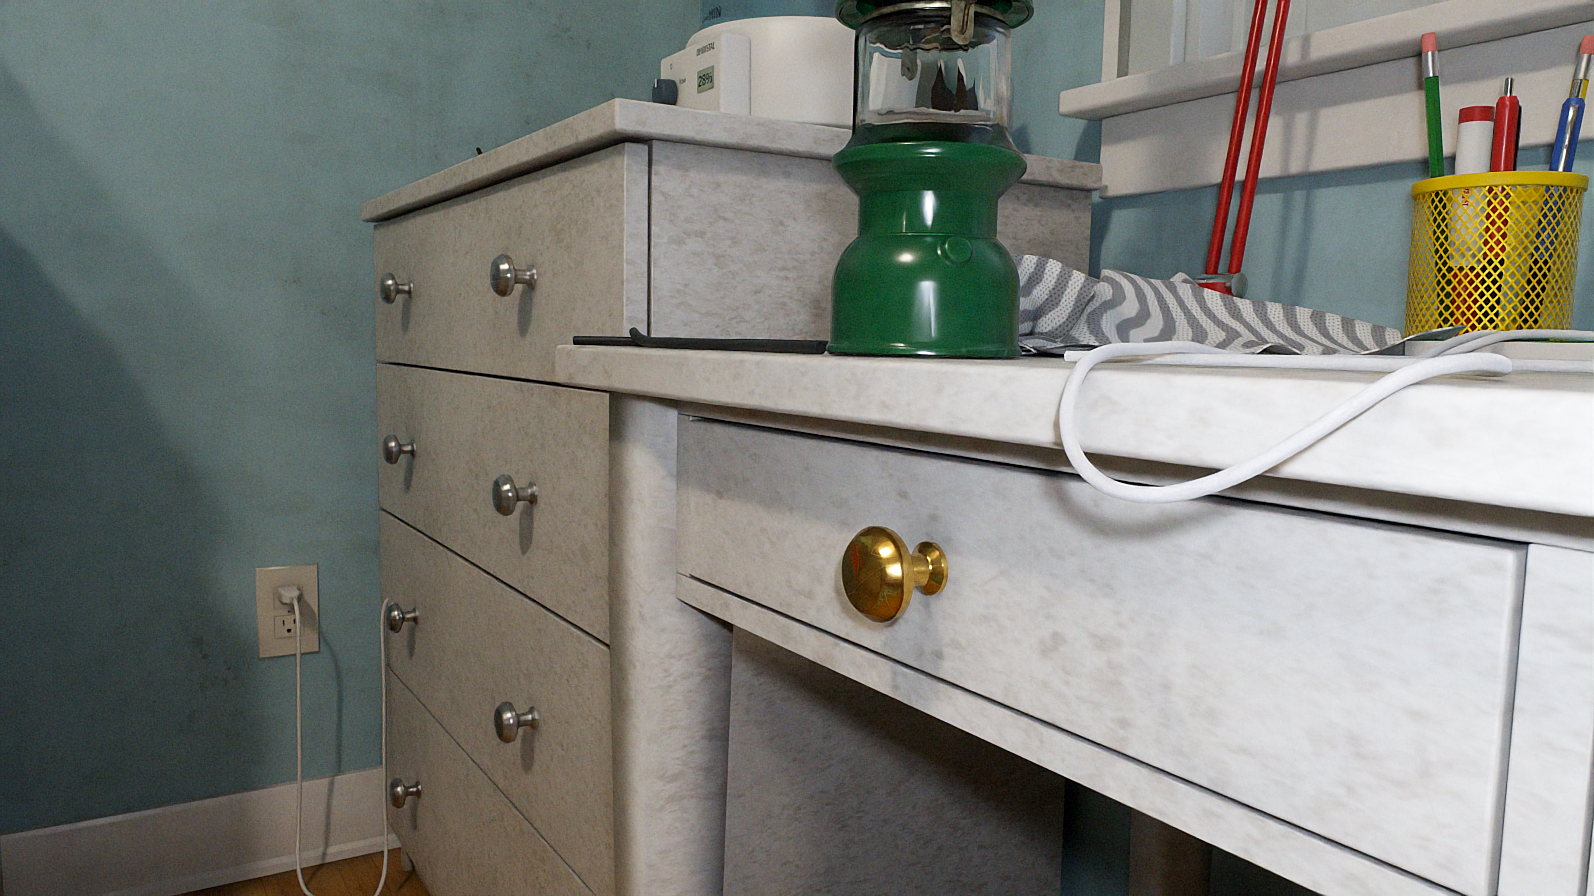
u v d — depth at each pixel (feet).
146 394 4.522
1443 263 2.032
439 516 3.946
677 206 2.585
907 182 1.360
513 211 3.157
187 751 4.728
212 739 4.775
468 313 3.558
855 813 3.033
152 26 4.410
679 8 5.560
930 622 1.374
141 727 4.629
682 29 5.579
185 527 4.642
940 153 1.326
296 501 4.857
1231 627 1.011
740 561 1.768
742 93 2.906
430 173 5.015
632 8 5.433
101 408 4.446
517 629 3.272
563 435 2.897
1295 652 0.958
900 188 1.370
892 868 3.121
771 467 1.677
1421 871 0.874
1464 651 0.840
